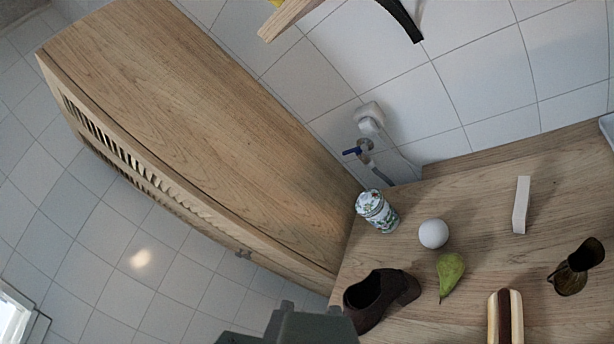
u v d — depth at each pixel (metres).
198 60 0.503
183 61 0.475
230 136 0.526
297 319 0.084
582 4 0.156
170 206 0.716
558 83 0.285
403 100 0.505
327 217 0.681
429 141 0.567
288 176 0.617
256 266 1.083
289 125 0.663
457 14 0.308
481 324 0.279
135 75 0.391
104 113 0.339
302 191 0.638
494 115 0.424
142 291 0.705
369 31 0.407
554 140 0.346
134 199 0.781
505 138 0.451
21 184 0.451
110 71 0.352
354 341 0.069
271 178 0.579
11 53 0.414
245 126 0.560
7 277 0.330
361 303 0.484
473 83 0.395
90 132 0.449
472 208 0.441
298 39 0.477
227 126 0.526
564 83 0.276
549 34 0.235
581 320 0.146
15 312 0.348
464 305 0.326
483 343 0.252
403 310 0.409
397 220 0.568
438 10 0.319
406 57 0.420
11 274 0.346
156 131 0.408
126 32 0.381
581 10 0.164
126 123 0.367
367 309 0.383
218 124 0.510
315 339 0.069
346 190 0.771
